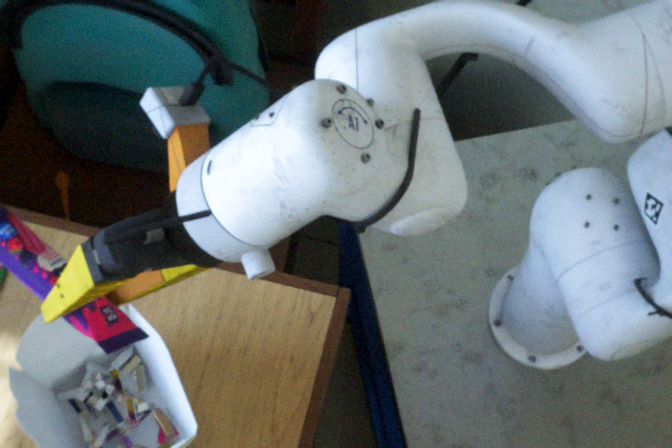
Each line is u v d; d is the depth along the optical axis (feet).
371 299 4.528
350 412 6.242
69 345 3.611
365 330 5.658
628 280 3.429
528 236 4.578
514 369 4.388
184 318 3.862
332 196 2.421
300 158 2.364
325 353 3.826
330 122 2.359
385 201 2.501
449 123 6.151
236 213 2.512
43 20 4.212
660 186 3.302
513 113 5.884
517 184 4.656
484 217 4.604
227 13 4.161
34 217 3.984
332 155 2.354
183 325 3.854
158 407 3.734
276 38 5.780
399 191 2.481
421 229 2.623
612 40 2.561
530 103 5.750
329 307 3.881
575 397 4.351
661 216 3.300
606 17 2.639
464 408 4.333
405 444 4.292
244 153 2.464
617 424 4.315
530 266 3.848
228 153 2.511
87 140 4.894
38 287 3.045
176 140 2.712
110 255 2.626
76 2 4.053
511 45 2.683
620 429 4.308
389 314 4.460
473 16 2.625
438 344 4.420
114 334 3.038
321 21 5.144
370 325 5.667
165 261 2.691
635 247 3.477
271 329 3.852
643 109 2.567
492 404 4.339
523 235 4.579
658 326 3.361
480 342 4.424
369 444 6.181
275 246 5.037
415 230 2.622
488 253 4.551
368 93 2.582
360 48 2.608
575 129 4.745
